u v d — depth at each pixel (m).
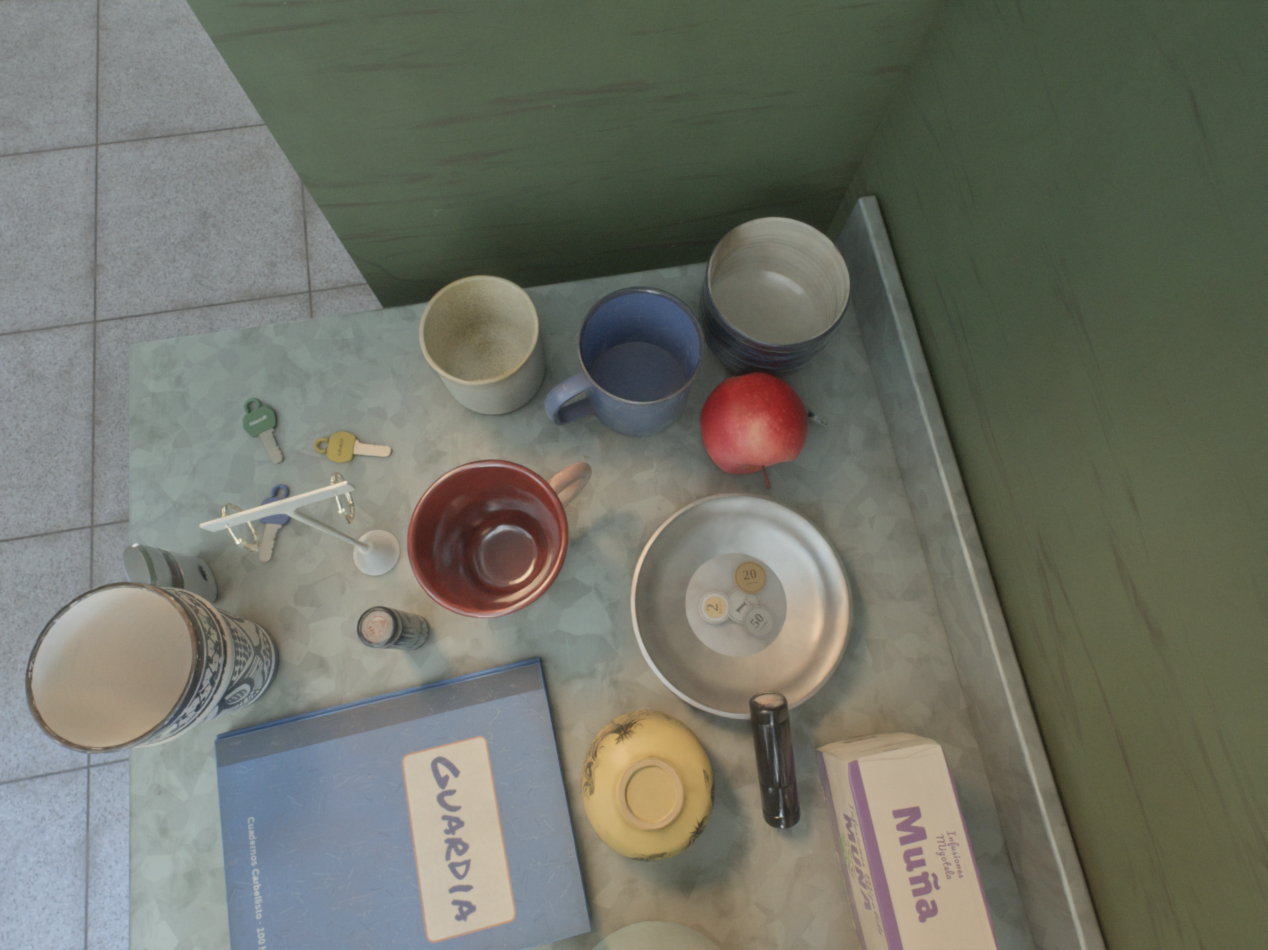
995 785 0.476
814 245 0.513
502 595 0.470
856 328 0.571
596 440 0.540
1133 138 0.308
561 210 0.553
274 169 1.485
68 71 1.530
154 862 0.457
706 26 0.413
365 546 0.482
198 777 0.471
